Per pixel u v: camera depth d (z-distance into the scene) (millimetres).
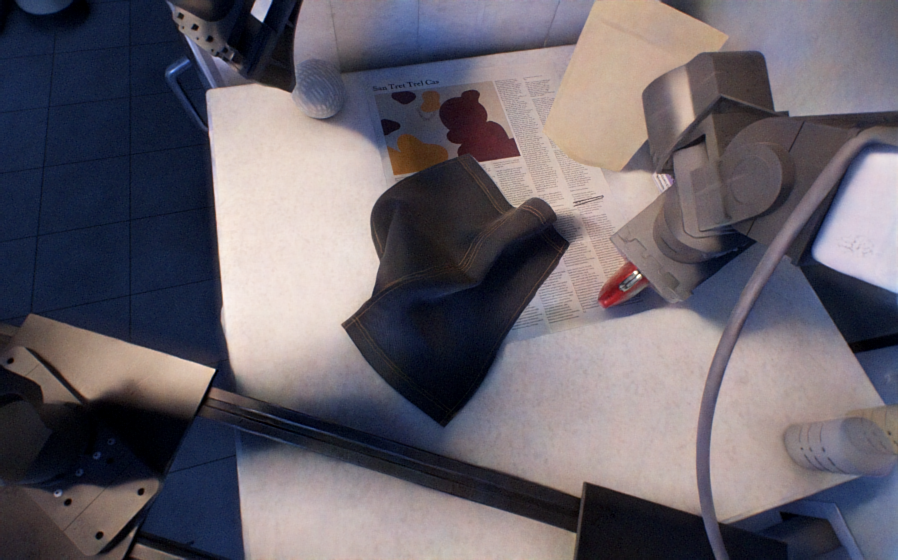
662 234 306
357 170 552
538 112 616
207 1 344
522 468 431
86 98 1742
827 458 415
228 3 357
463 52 671
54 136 1661
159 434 383
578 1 640
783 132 191
